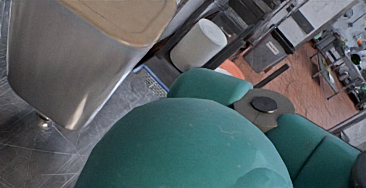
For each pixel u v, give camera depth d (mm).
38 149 223
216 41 1463
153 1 155
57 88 153
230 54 1046
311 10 2369
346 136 2837
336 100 5164
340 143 53
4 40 254
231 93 73
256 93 75
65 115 175
